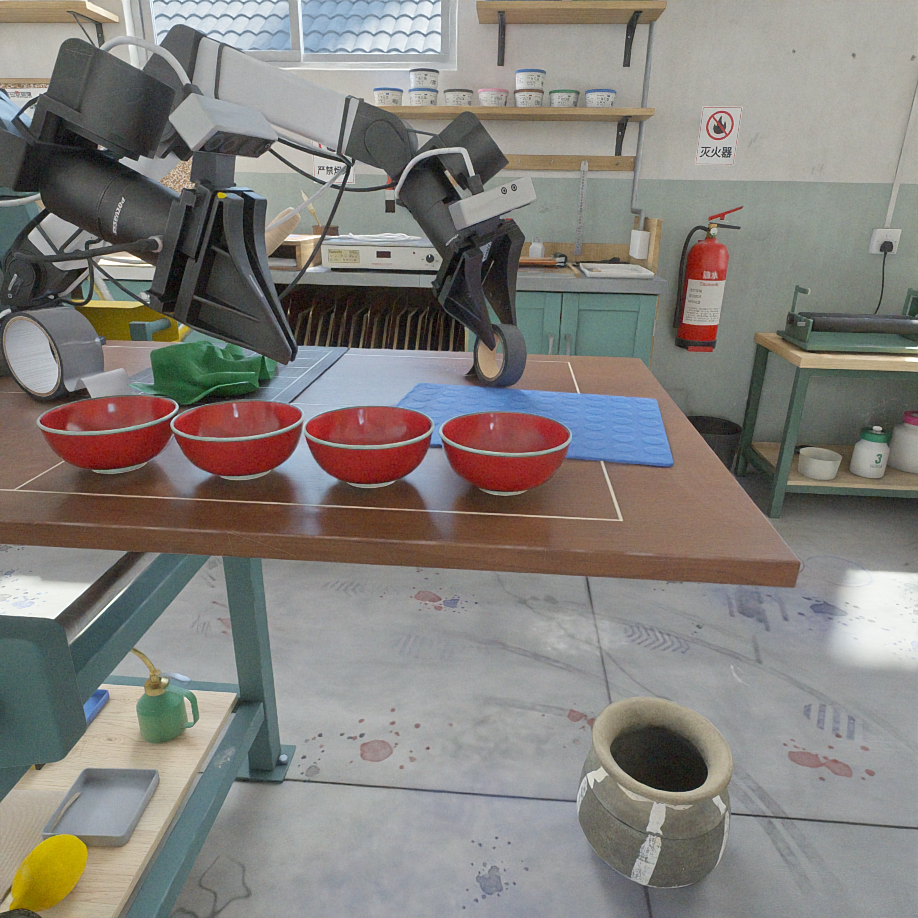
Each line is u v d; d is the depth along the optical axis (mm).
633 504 489
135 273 2102
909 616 1862
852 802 1278
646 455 577
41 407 684
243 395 729
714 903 1088
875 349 2237
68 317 693
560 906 1079
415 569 2051
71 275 850
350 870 1130
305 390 761
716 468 559
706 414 2759
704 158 2415
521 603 1888
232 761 1118
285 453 509
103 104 455
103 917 855
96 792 1029
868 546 2242
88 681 709
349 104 708
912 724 1473
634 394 770
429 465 554
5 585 1928
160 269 469
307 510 470
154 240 457
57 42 2442
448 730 1432
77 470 531
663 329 2648
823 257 2507
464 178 729
